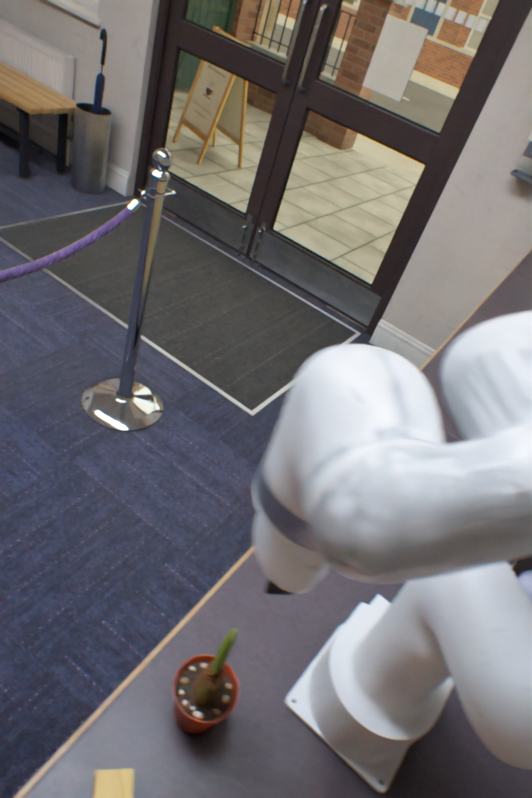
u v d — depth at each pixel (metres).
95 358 2.323
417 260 2.772
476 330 0.302
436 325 2.859
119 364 2.339
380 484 0.235
